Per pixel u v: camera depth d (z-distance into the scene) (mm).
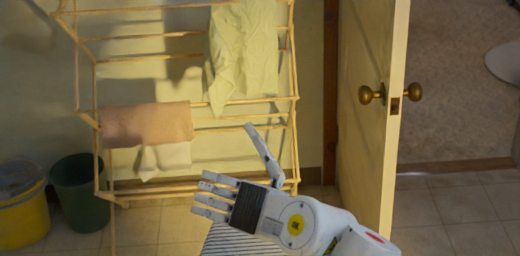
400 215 2698
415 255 2513
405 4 1539
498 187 2812
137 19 2404
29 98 2570
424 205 2741
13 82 2527
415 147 3070
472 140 3093
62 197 2586
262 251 1328
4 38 2421
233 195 1064
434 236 2591
